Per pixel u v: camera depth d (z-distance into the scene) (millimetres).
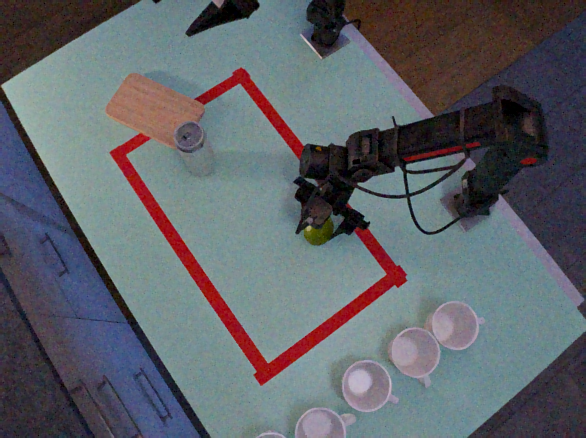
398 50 2176
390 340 942
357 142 749
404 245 994
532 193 1993
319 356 933
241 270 978
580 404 1759
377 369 860
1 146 1603
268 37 1128
